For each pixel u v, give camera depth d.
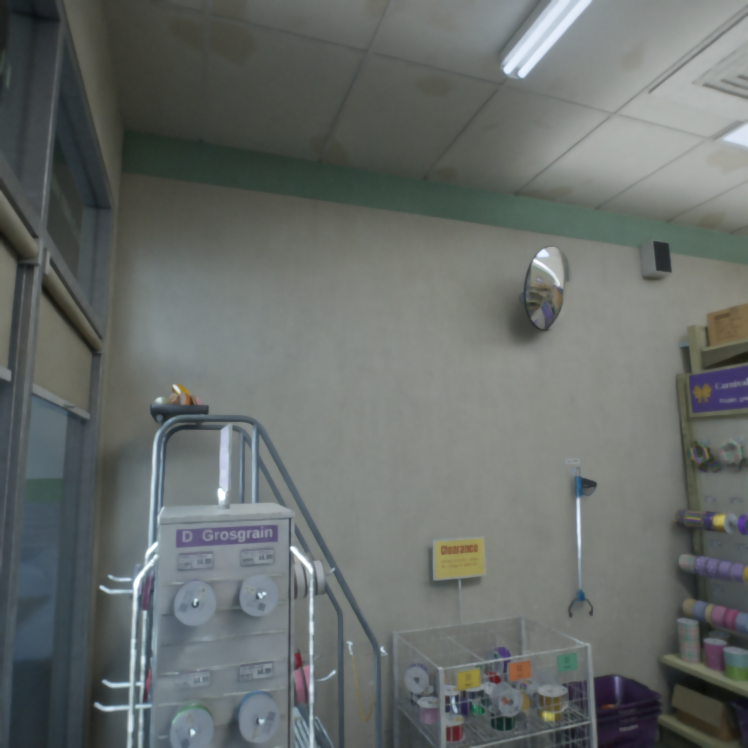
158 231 2.551
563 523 3.053
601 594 3.068
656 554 3.240
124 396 2.396
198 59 2.134
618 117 2.535
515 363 3.105
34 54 1.288
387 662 2.607
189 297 2.554
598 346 3.326
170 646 1.024
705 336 3.459
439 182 3.117
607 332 3.367
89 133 1.780
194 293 2.564
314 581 1.171
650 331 3.488
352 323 2.809
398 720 2.527
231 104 2.412
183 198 2.614
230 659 1.055
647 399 3.395
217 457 2.489
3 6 1.614
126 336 2.436
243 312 2.629
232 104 2.412
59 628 2.020
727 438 3.164
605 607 3.064
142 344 2.453
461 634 2.704
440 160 2.890
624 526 3.191
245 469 2.522
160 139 2.618
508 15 1.943
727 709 2.754
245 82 2.272
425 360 2.917
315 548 2.575
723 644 2.874
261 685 1.067
